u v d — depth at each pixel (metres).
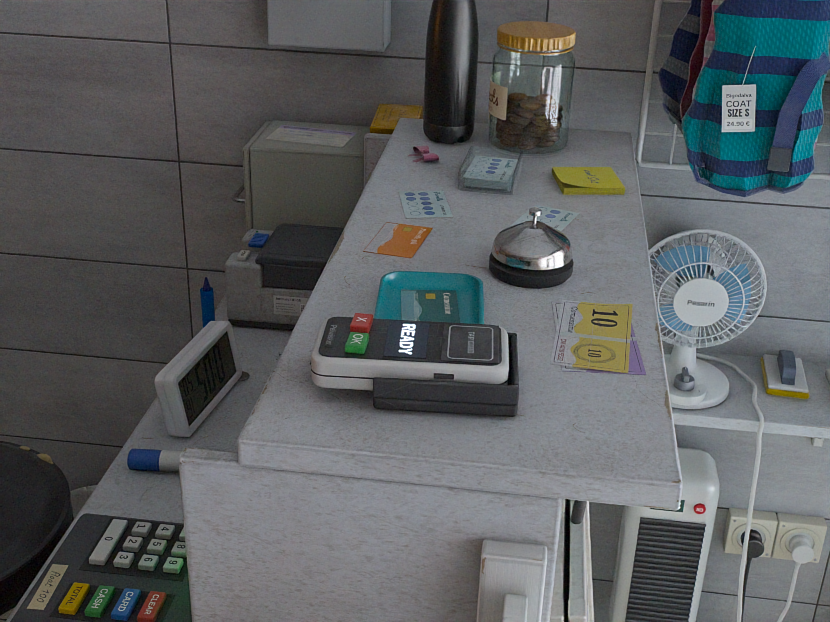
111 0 1.722
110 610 1.003
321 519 0.849
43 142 1.849
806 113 1.353
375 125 1.609
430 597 0.869
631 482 0.790
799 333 1.819
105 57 1.766
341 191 1.645
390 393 0.848
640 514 1.859
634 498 0.795
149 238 1.904
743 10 1.325
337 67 1.721
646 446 0.827
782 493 1.963
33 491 1.398
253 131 1.788
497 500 0.818
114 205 1.884
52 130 1.836
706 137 1.413
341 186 1.641
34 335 2.029
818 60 1.326
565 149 1.463
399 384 0.844
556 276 1.069
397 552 0.853
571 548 1.177
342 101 1.745
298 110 1.762
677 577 1.900
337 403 0.871
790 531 1.958
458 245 1.162
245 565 0.880
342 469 0.819
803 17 1.306
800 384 1.734
